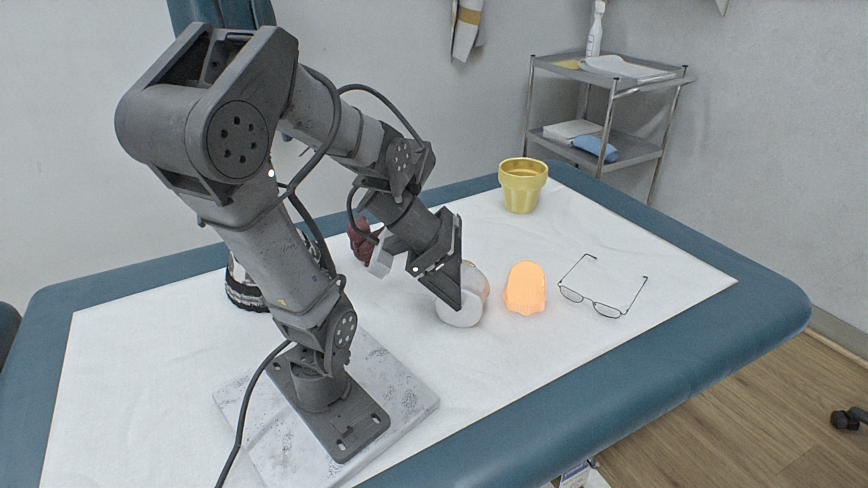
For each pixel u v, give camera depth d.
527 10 1.979
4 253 1.513
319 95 0.401
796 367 1.500
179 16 1.401
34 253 1.553
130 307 0.745
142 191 1.616
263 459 0.498
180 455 0.522
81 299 0.769
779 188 1.603
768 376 1.471
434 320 0.700
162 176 0.332
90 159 1.498
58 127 1.419
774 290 0.748
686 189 1.936
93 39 1.357
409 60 1.841
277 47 0.324
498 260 0.830
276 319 0.483
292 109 0.364
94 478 0.502
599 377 0.606
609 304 0.722
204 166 0.293
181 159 0.298
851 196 1.421
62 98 1.390
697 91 1.778
